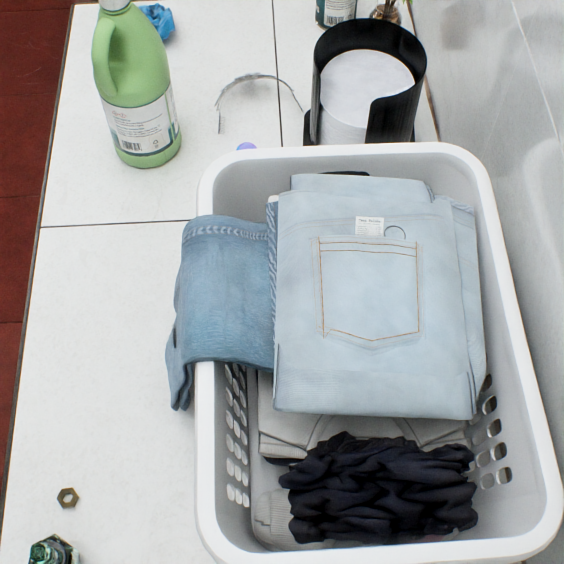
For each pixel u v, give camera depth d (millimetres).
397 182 824
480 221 835
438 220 785
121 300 1011
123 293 1016
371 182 819
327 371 694
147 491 877
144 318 997
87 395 940
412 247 750
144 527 856
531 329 792
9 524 856
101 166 1131
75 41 1275
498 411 777
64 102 1200
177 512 865
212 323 745
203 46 1266
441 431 800
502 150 860
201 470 676
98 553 840
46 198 1100
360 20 1021
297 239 758
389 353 701
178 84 1219
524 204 796
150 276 1030
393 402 694
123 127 1043
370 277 725
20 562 834
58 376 953
